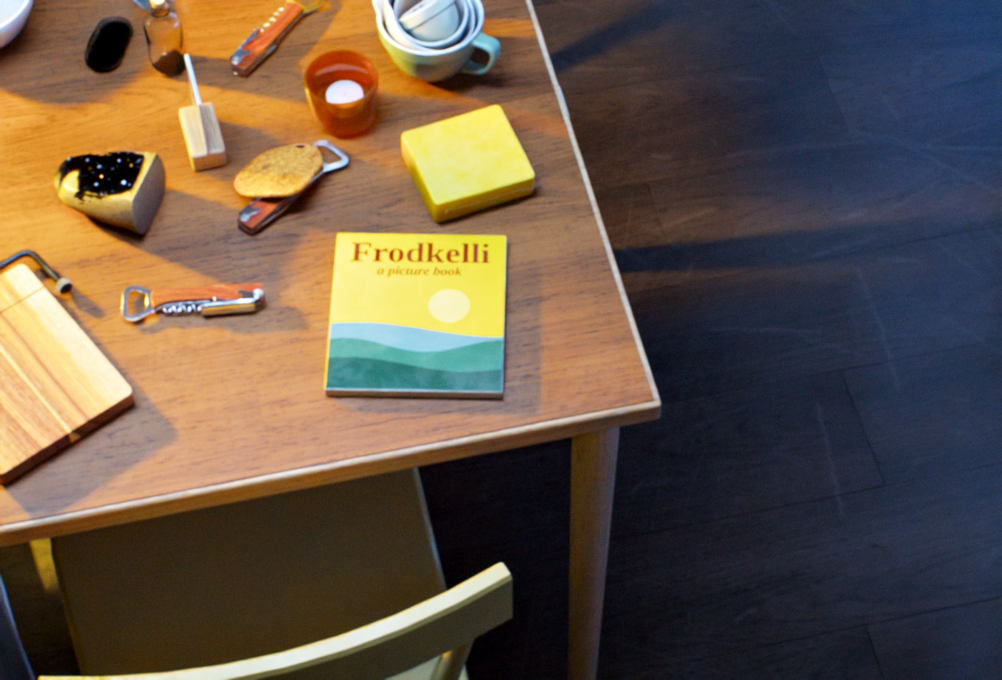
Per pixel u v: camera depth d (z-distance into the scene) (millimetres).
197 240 2188
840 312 3048
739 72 3313
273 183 2197
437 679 2075
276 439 2049
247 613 2263
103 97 2300
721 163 3208
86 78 2316
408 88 2305
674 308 3054
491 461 2908
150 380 2089
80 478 2025
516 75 2315
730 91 3290
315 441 2047
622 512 2861
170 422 2061
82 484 2021
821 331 3030
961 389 2972
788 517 2855
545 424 2059
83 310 2138
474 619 1857
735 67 3319
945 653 2738
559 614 2774
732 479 2890
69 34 2354
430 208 2191
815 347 3014
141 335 2120
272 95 2301
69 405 2047
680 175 3195
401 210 2209
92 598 2275
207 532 2320
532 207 2210
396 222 2200
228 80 2314
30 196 2222
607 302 2140
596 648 2535
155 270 2166
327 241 2186
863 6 3392
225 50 2339
